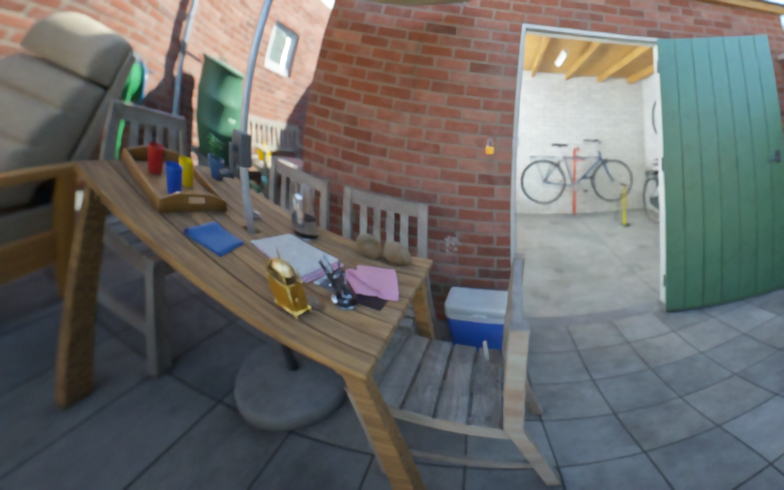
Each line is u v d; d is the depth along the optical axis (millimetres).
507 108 1674
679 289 1379
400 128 1396
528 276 1836
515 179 1543
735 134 1833
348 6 1538
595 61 4330
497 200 1423
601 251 2533
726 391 426
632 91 5394
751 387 401
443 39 1706
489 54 1773
